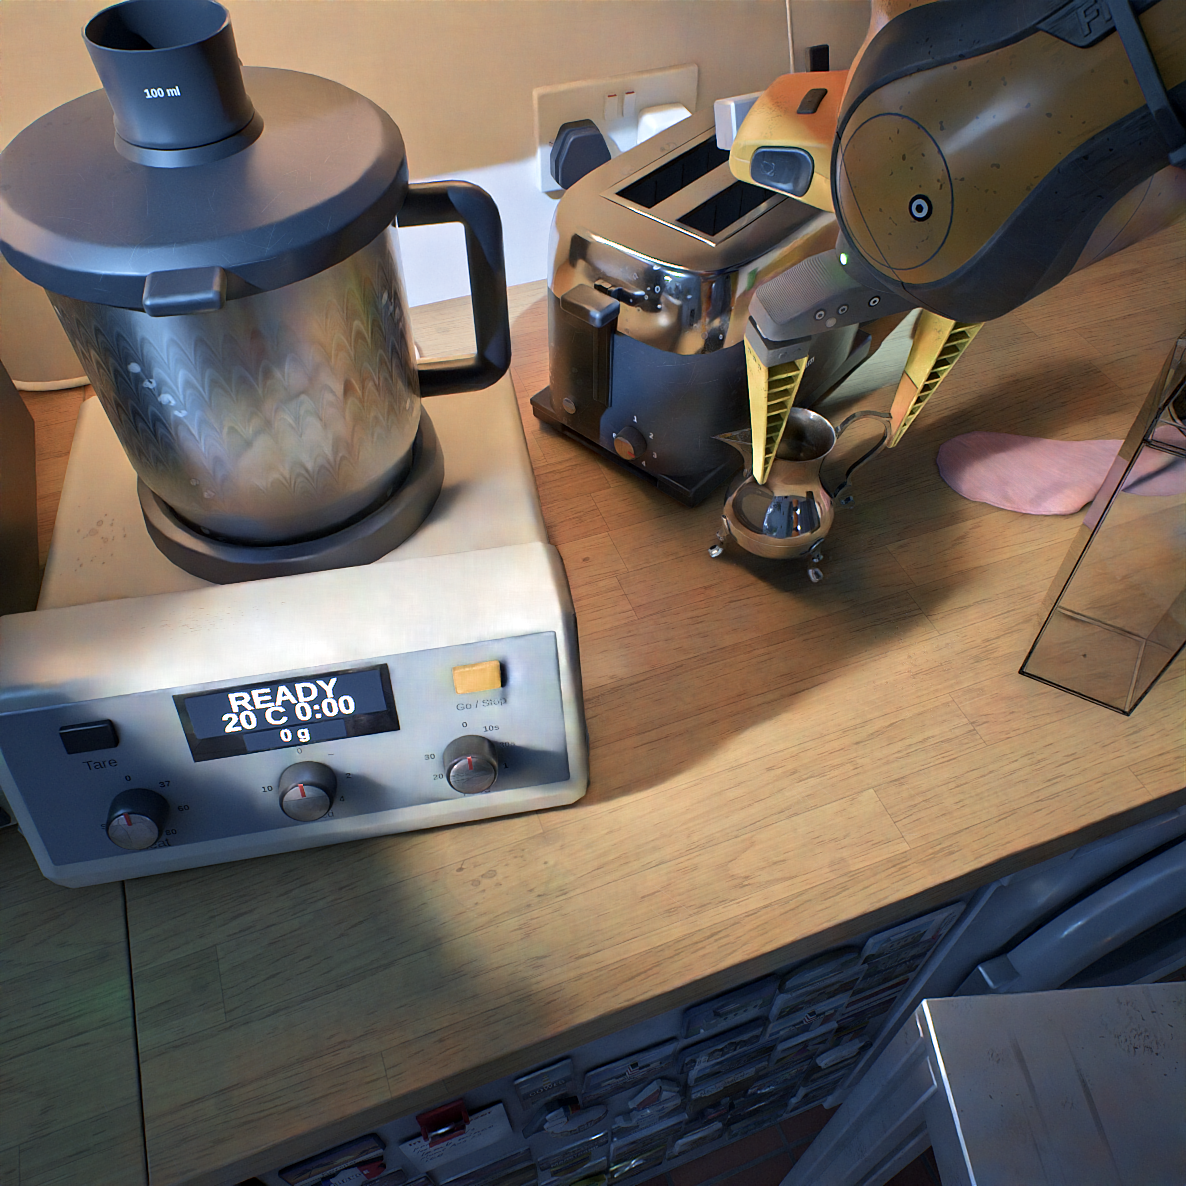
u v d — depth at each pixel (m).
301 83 0.506
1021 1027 0.523
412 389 0.565
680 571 0.704
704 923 0.541
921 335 0.584
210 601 0.510
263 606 0.507
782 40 0.858
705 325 0.633
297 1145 0.484
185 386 0.468
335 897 0.551
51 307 0.801
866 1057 1.092
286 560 0.559
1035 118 0.275
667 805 0.586
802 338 0.522
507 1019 0.509
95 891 0.553
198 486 0.522
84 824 0.511
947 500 0.749
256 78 0.509
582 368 0.713
